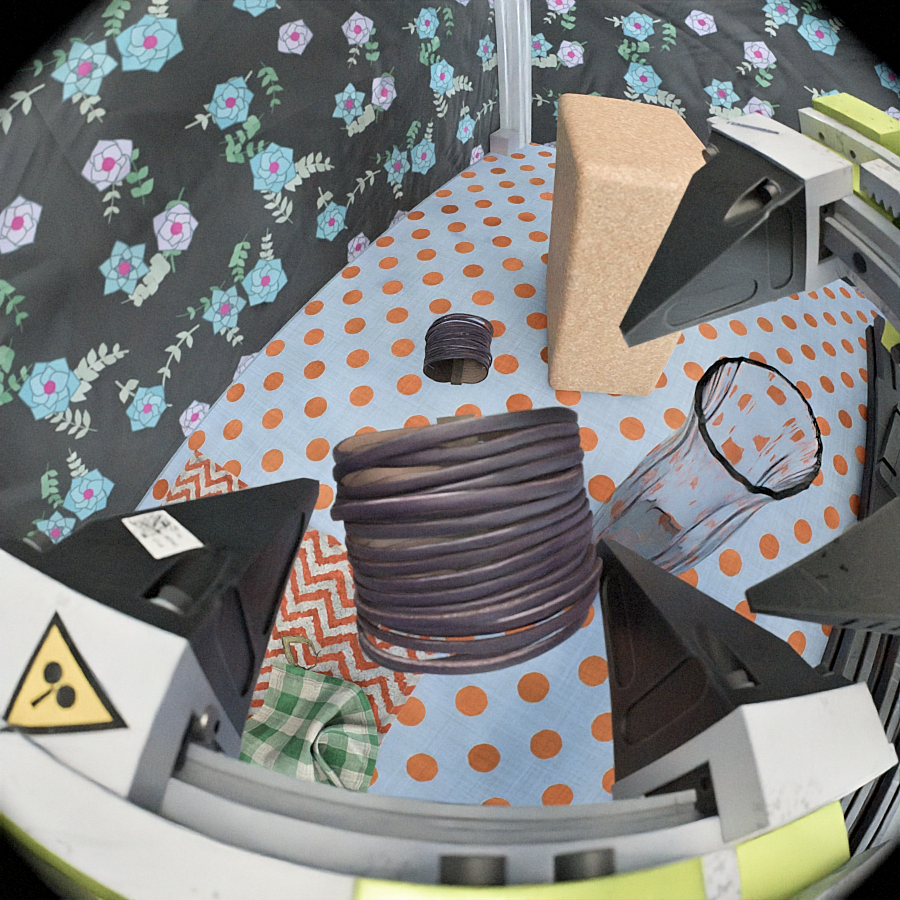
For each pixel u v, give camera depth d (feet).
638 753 0.215
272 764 0.778
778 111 1.055
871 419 1.116
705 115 1.320
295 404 1.372
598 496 1.157
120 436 1.100
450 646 0.286
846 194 0.207
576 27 1.253
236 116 0.856
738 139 0.257
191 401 1.314
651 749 0.205
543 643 0.292
